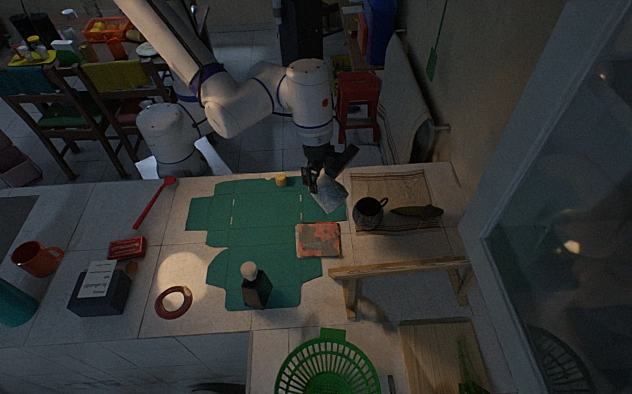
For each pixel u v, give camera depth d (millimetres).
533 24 836
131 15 856
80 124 2317
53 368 1169
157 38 844
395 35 1817
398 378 910
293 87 817
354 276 787
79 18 2623
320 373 912
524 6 866
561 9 743
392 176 1343
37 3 3661
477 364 913
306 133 888
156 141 1276
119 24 2486
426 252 1137
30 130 2997
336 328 994
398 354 947
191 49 838
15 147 2604
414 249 1145
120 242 1158
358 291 1060
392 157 1890
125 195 1320
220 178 1361
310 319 1012
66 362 1127
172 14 856
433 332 966
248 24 3943
